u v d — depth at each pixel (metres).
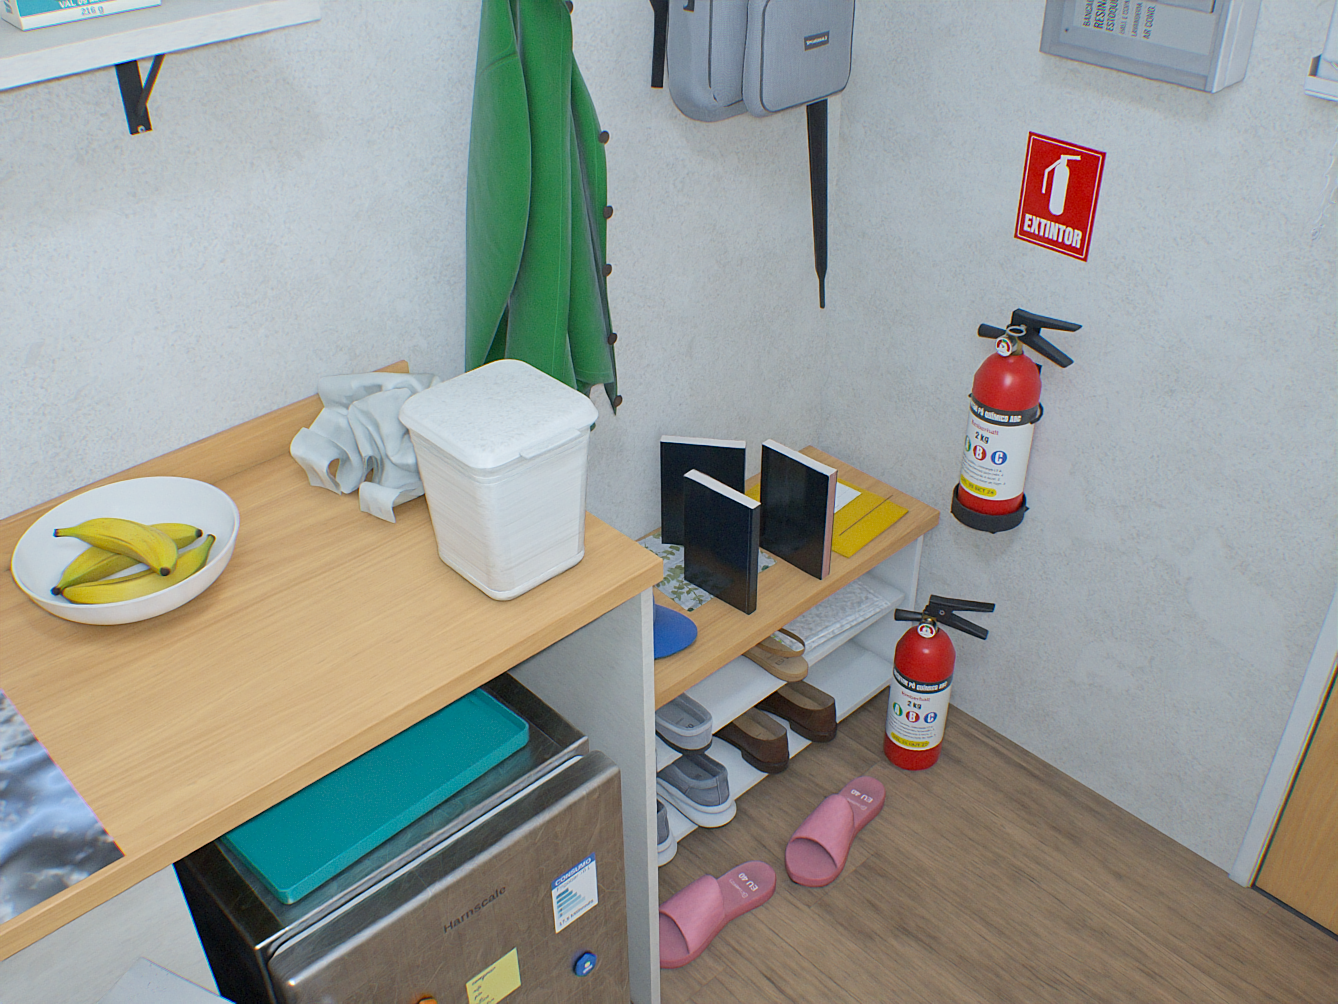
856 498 2.310
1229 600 1.980
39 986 1.112
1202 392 1.874
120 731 1.235
